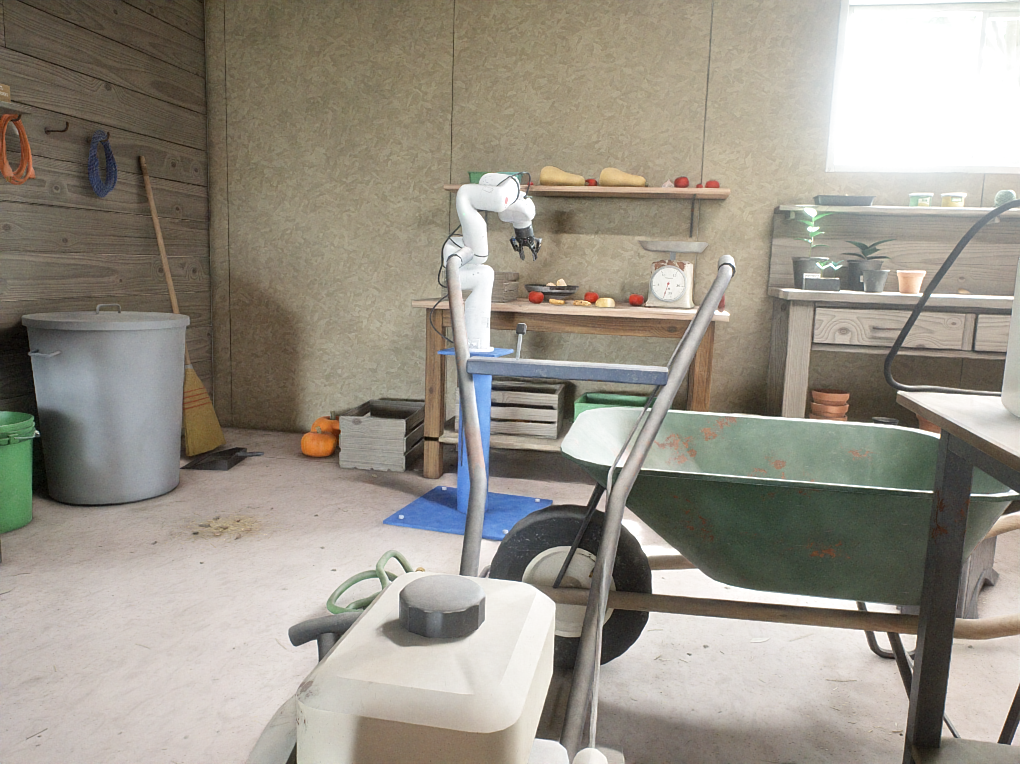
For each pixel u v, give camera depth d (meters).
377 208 4.013
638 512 1.553
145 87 3.631
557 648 1.832
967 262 3.503
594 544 1.782
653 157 3.723
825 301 3.088
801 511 1.441
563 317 3.251
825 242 3.604
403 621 0.569
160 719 1.599
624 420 2.053
